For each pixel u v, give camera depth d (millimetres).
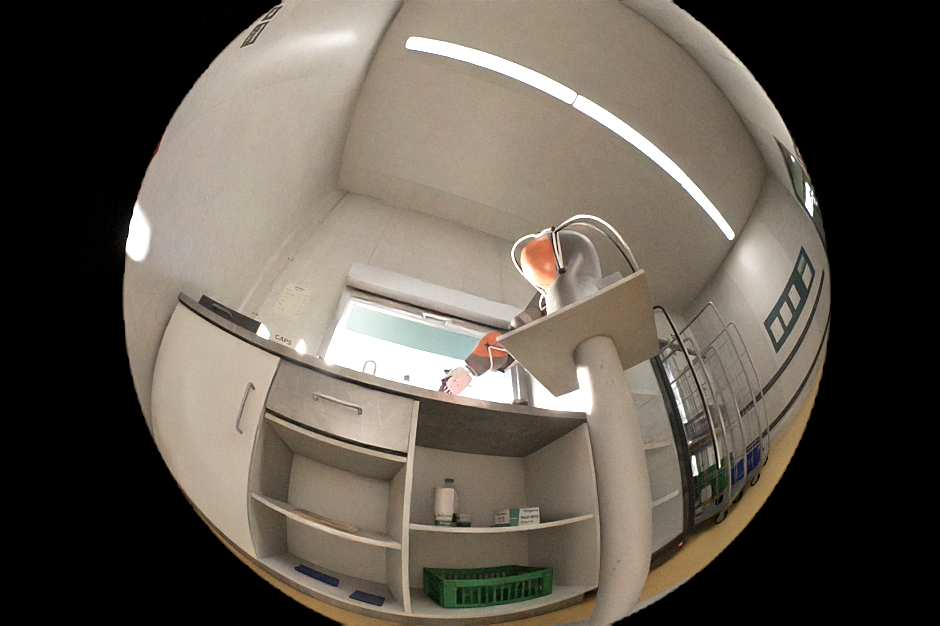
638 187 2550
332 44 923
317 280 1707
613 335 586
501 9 1325
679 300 3686
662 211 2712
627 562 208
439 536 869
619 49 1476
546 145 2341
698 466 1577
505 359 1199
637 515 284
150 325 312
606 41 1442
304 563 407
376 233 2303
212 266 878
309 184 1866
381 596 365
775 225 1826
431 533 870
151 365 275
